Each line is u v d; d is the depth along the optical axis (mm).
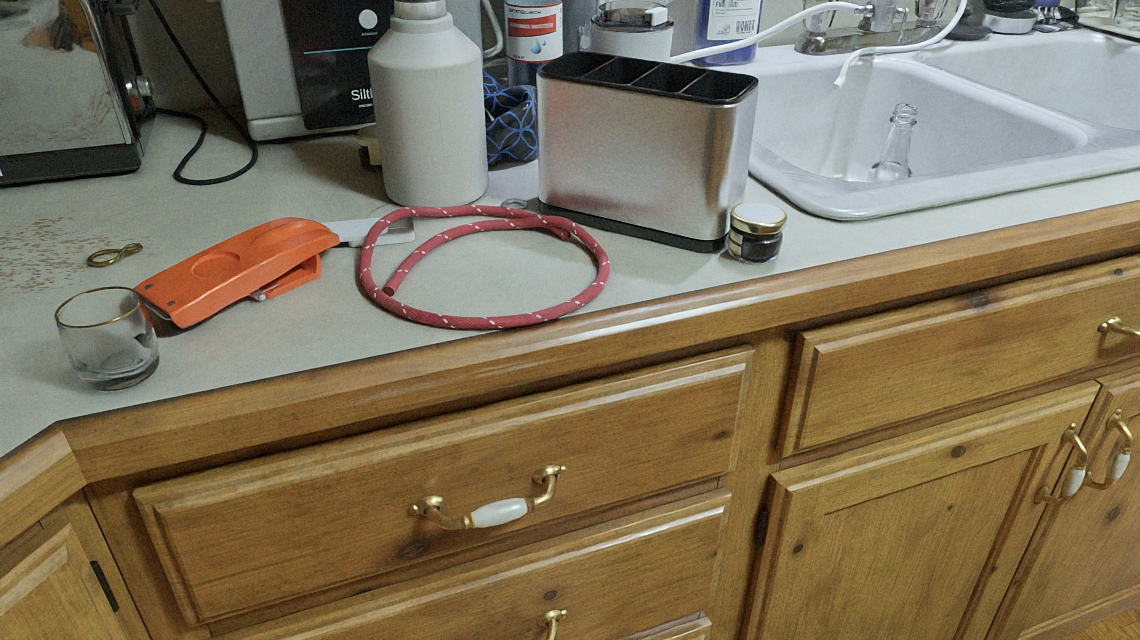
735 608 891
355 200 755
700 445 694
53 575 492
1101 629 1413
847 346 698
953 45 1209
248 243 604
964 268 693
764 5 1181
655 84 681
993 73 1250
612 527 725
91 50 734
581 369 592
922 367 753
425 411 591
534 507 610
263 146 872
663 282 628
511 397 614
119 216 723
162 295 557
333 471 564
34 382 516
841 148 1204
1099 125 906
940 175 782
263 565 584
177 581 570
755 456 763
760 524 811
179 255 662
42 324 573
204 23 930
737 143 629
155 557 570
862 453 809
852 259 662
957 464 867
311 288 618
